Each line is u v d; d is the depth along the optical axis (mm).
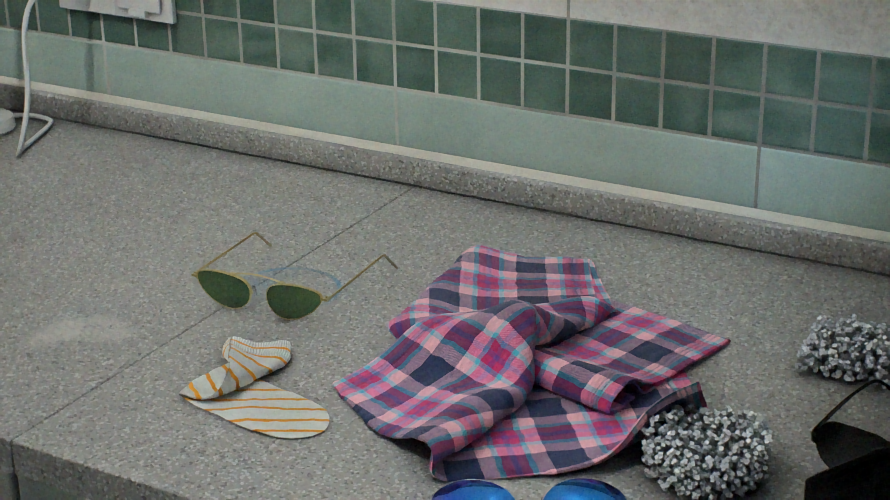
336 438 1191
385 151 1693
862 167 1442
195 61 1792
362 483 1132
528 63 1578
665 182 1548
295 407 1231
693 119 1510
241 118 1784
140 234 1569
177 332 1363
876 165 1435
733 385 1259
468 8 1590
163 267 1493
